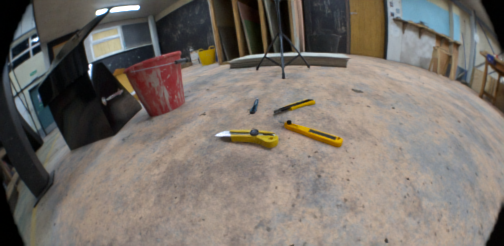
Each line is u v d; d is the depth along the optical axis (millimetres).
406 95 513
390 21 1745
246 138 350
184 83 1234
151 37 3732
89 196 205
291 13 1399
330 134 319
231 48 2218
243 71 1269
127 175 281
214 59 2701
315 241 148
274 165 281
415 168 189
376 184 195
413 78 861
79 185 230
